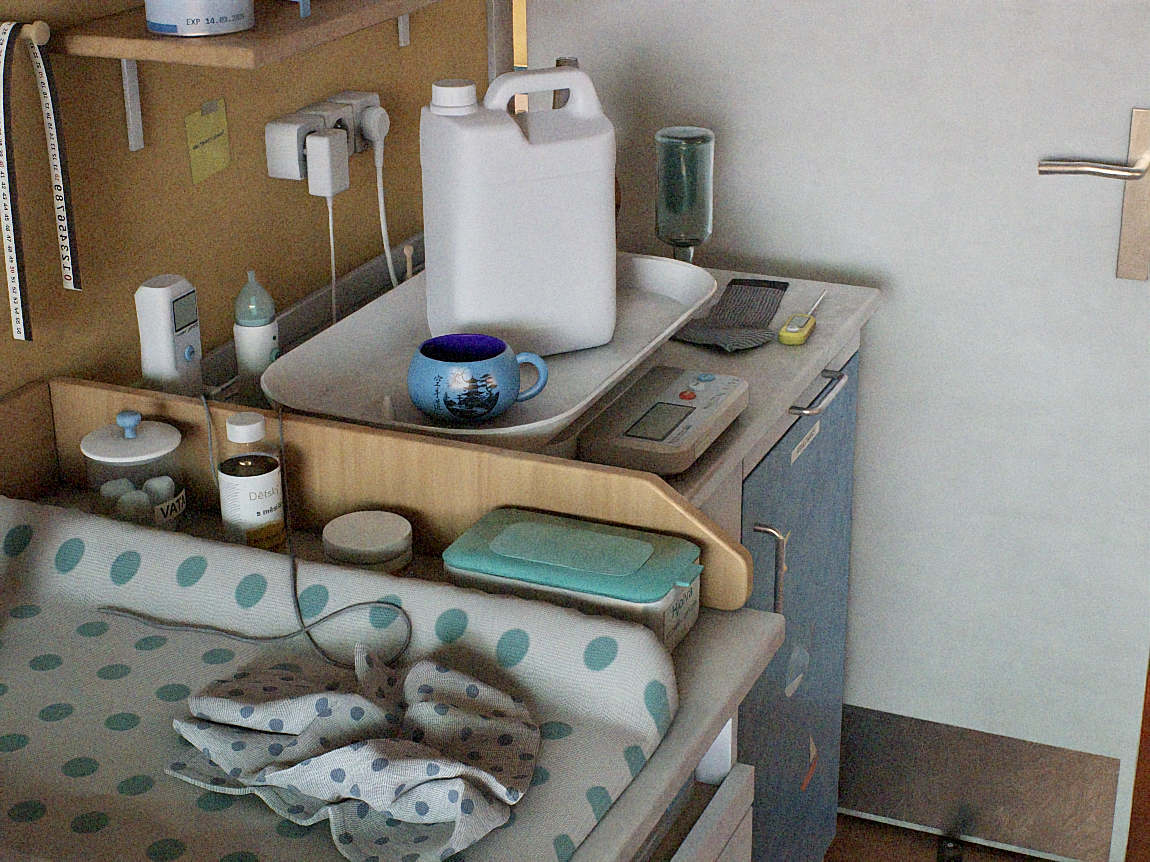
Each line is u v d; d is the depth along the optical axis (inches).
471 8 102.52
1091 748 106.85
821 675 99.47
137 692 57.87
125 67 75.41
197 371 76.03
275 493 66.39
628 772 54.63
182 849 50.35
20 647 60.48
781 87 100.74
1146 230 95.36
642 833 53.48
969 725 109.48
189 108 80.26
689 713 58.27
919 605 108.10
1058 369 99.98
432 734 53.35
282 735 54.32
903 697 110.59
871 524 107.55
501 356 72.97
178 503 69.04
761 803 92.23
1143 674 104.02
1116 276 96.80
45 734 55.72
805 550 92.96
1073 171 93.47
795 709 95.58
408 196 99.07
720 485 79.13
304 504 69.92
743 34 100.56
